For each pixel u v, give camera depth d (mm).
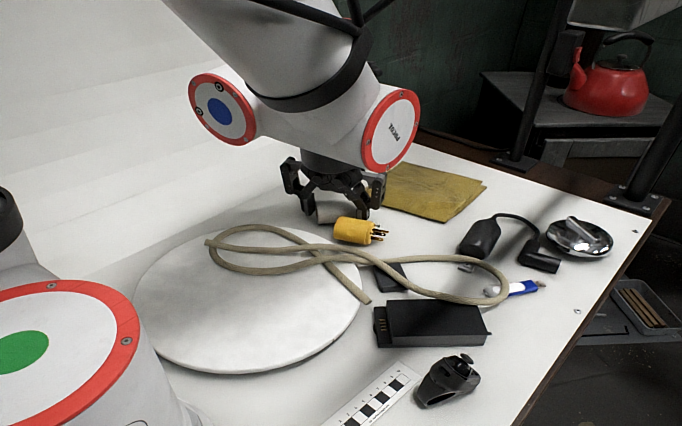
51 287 278
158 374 279
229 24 229
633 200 728
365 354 477
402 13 1202
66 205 613
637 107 1189
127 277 568
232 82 380
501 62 1797
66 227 600
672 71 1530
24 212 586
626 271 1650
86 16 601
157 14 666
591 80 1192
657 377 1275
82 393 218
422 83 1444
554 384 1249
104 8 612
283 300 511
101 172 651
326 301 511
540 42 1740
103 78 650
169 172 702
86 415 217
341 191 606
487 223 619
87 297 272
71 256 579
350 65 289
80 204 622
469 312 500
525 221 672
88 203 627
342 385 446
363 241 614
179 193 690
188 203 685
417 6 1235
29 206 591
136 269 580
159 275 542
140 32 661
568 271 593
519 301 546
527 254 591
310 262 544
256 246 591
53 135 620
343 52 282
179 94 735
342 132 341
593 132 1199
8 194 325
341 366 464
